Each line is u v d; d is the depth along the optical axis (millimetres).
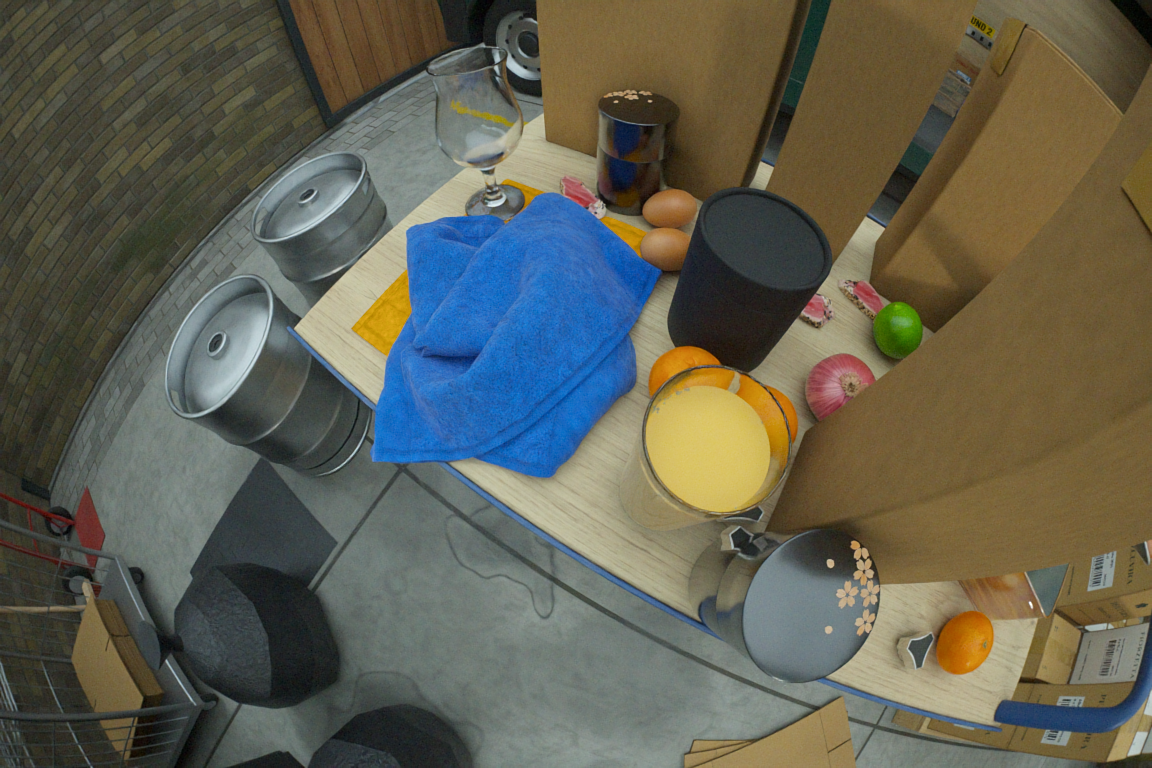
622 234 407
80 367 1085
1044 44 78
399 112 2071
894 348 312
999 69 139
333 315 370
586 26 323
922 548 142
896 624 224
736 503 161
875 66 193
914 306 352
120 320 1295
